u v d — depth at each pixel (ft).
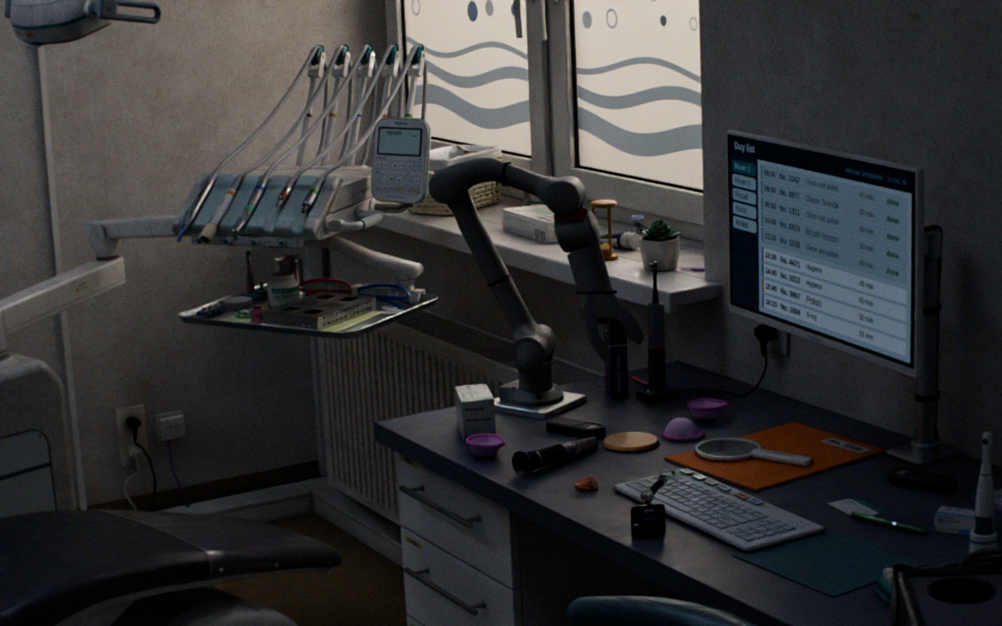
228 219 12.583
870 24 10.373
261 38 16.522
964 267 10.019
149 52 15.981
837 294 9.452
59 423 13.571
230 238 12.564
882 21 10.282
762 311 10.148
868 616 8.034
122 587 11.721
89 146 15.841
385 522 16.216
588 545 9.376
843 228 9.323
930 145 10.106
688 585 8.638
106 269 14.882
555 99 14.657
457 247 14.137
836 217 9.368
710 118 11.832
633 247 13.141
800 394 11.458
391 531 15.980
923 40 10.018
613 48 13.987
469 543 10.702
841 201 9.307
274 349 17.140
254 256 16.868
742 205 10.193
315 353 17.271
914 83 10.138
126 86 15.925
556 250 13.281
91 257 16.030
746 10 11.334
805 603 8.225
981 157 9.772
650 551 8.978
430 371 14.546
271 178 12.787
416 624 11.504
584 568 10.571
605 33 14.048
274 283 12.804
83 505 16.342
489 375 13.699
